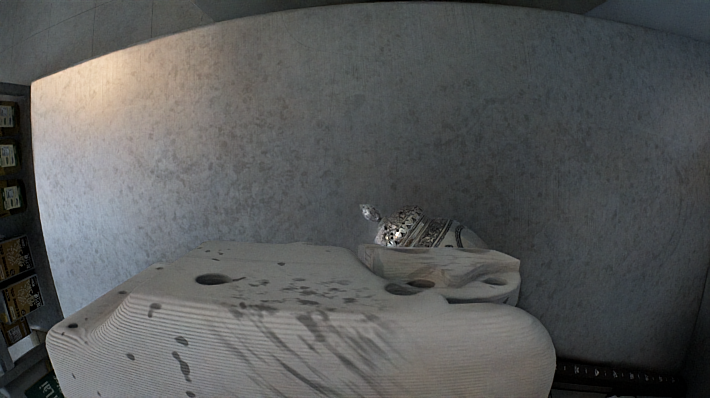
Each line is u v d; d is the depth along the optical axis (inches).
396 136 8.18
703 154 7.79
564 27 7.58
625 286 8.50
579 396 8.41
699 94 7.52
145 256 8.84
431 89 8.00
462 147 8.16
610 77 7.70
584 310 8.64
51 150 8.53
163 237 8.73
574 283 8.53
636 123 7.83
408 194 8.36
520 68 7.82
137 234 8.76
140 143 8.40
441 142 8.16
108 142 8.43
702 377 7.58
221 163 8.40
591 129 7.94
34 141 8.52
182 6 40.58
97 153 8.49
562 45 7.66
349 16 7.82
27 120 38.67
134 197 8.61
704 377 7.48
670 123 7.74
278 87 8.11
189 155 8.40
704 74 7.39
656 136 7.84
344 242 8.56
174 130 8.33
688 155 7.84
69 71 8.17
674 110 7.68
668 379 8.28
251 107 8.20
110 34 41.27
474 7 7.65
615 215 8.22
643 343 8.78
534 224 8.35
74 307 9.25
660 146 7.87
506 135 8.07
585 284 8.53
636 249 8.33
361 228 8.50
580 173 8.11
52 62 42.00
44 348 37.63
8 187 35.92
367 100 8.09
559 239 8.38
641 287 8.49
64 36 41.36
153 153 8.43
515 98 7.94
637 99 7.73
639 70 7.59
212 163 8.41
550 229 8.35
